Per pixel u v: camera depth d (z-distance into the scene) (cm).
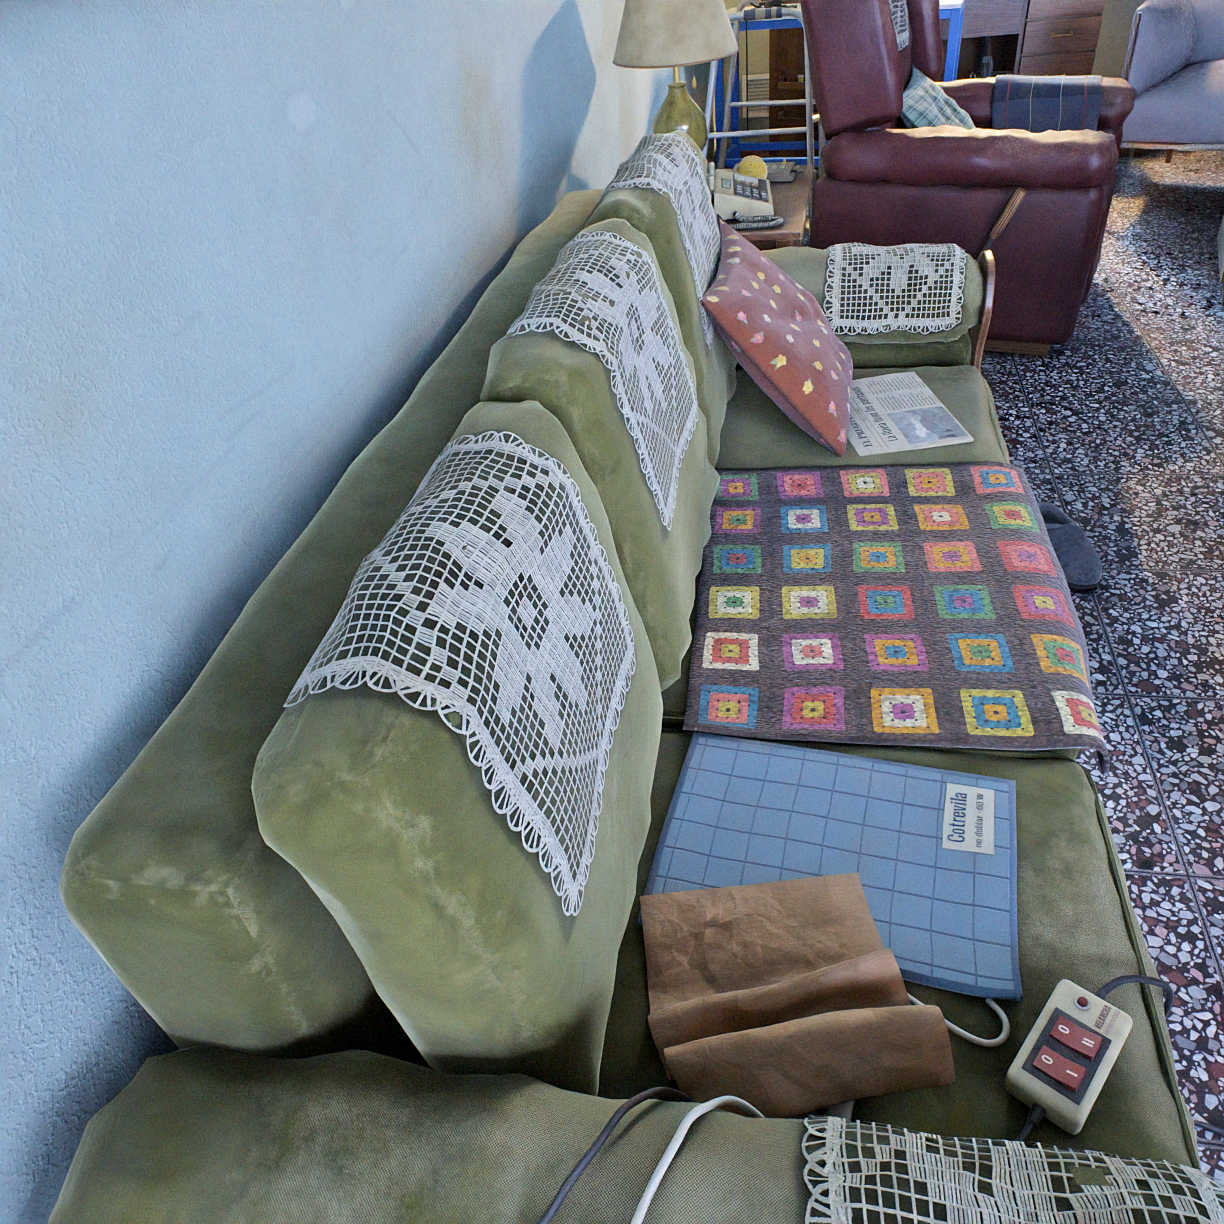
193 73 86.1
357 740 58.3
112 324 77.3
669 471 121.7
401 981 65.8
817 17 261.4
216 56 89.3
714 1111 66.8
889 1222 58.4
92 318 75.2
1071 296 270.6
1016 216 263.9
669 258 143.2
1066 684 118.5
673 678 120.7
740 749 114.5
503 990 69.4
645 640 105.9
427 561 70.5
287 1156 64.7
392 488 97.8
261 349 98.1
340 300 113.9
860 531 148.4
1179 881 144.7
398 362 130.3
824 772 110.4
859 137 273.0
